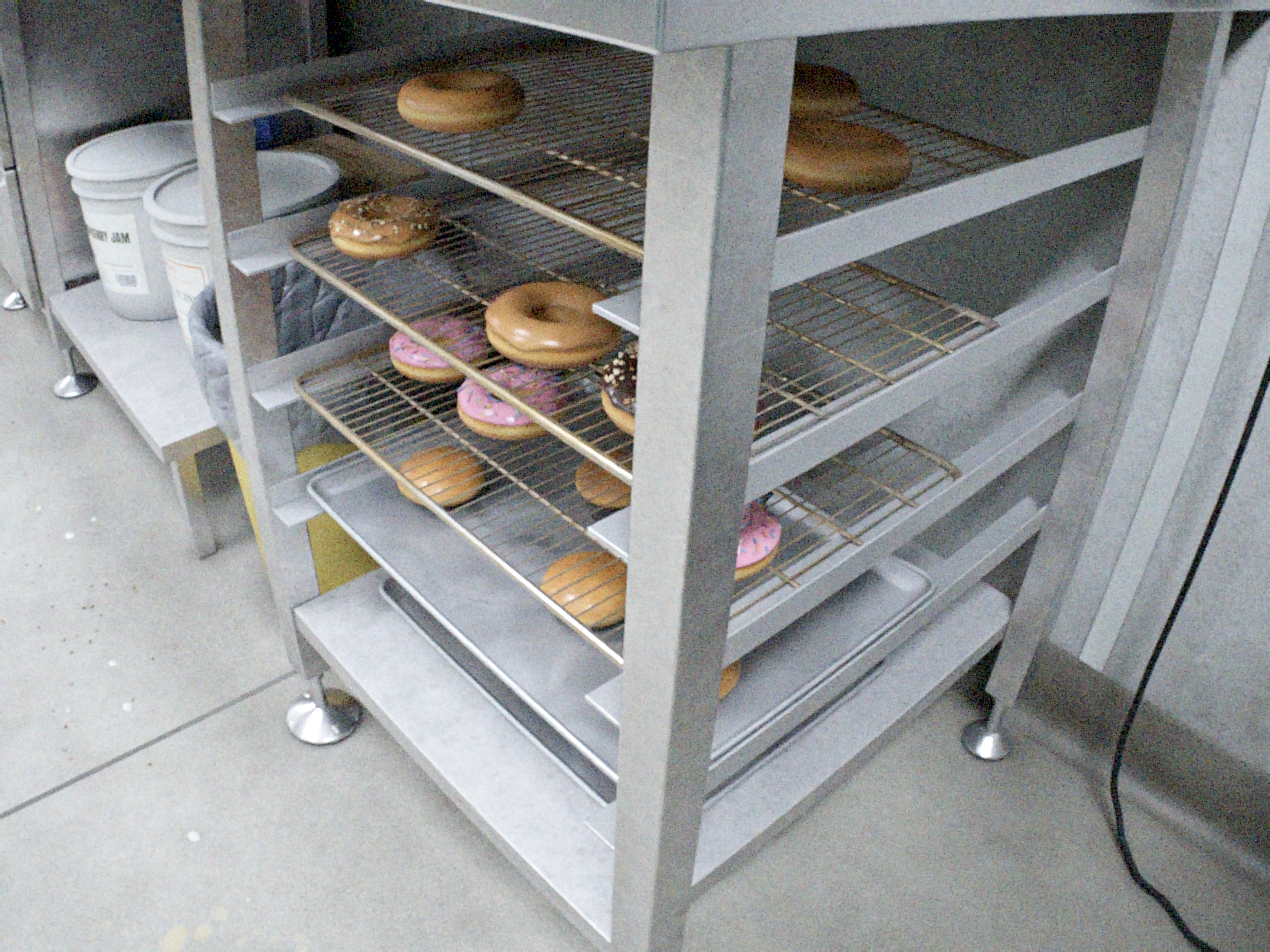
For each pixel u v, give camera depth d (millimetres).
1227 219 847
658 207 416
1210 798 1051
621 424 603
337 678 1230
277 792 1077
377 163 1615
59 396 1732
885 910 993
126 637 1255
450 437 1076
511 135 674
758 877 1026
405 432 1048
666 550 497
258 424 920
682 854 649
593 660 827
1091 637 1122
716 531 496
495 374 867
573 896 783
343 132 2010
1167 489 989
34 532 1416
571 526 971
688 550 487
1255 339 866
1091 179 938
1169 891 998
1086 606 1116
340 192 1463
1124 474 1025
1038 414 930
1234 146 816
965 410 1155
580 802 863
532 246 1663
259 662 1241
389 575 1063
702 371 434
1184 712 1056
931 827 1083
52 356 1864
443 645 1012
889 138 617
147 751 1104
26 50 1437
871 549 729
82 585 1329
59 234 1627
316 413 1060
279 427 938
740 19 327
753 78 374
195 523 1364
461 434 1083
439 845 1039
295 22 1763
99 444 1619
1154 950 936
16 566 1349
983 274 1073
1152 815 1087
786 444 584
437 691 961
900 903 1000
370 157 1641
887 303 1184
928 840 1068
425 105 659
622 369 617
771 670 826
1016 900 999
